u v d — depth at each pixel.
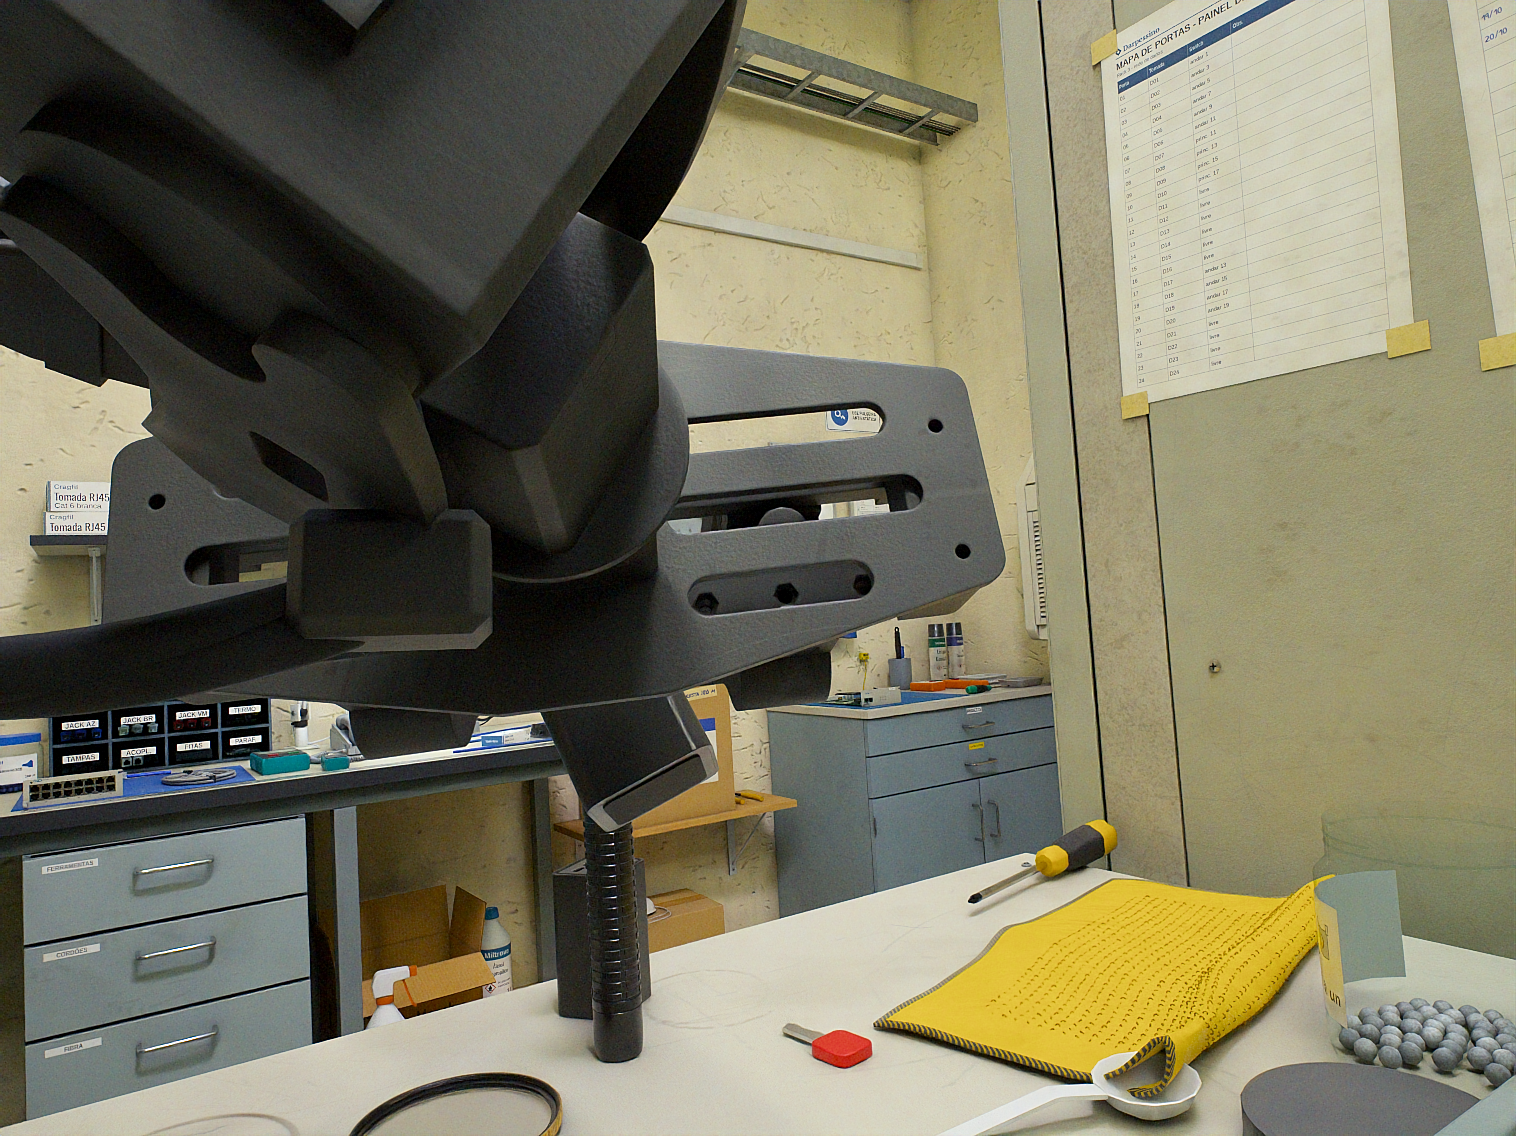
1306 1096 0.371
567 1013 0.525
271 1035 1.742
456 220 0.056
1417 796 0.612
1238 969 0.481
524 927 2.579
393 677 0.159
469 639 0.088
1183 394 0.740
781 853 2.979
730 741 2.690
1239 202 0.701
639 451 0.137
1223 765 0.718
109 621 0.158
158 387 0.085
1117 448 0.791
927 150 3.587
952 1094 0.418
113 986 1.623
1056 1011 0.483
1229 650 0.713
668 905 2.650
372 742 0.196
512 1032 0.510
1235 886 0.712
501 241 0.058
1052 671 0.850
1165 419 0.753
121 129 0.053
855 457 0.177
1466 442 0.587
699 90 0.099
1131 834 0.786
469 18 0.057
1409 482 0.613
